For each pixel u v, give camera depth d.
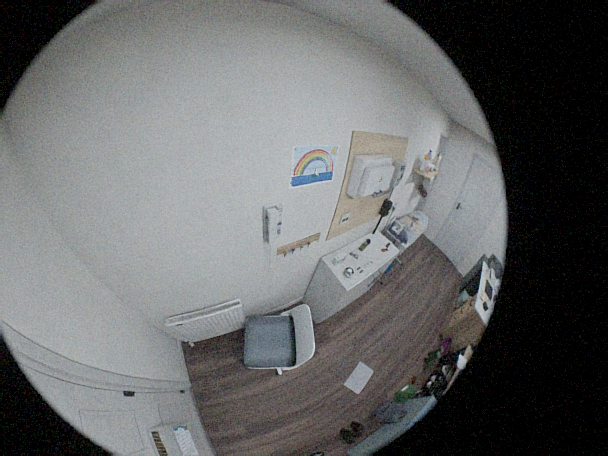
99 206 0.521
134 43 0.252
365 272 1.148
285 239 1.019
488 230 0.769
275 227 0.832
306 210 0.928
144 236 0.678
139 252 0.717
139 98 0.376
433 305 1.289
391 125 0.746
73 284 0.504
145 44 0.269
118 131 0.409
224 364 1.380
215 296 1.160
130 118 0.402
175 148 0.520
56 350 0.247
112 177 0.487
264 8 0.269
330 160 0.766
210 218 0.744
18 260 0.228
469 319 0.525
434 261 1.814
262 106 0.522
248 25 0.312
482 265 0.740
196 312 1.149
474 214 1.080
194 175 0.604
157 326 1.218
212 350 1.503
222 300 1.230
